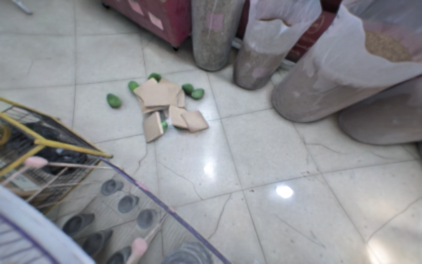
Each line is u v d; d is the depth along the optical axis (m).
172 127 0.861
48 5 1.181
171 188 0.737
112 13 1.198
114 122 0.865
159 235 0.669
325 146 0.838
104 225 0.657
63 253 0.317
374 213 0.731
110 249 0.654
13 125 0.496
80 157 0.682
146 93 0.792
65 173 0.670
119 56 1.051
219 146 0.823
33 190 0.646
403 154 0.833
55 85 0.945
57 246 0.321
